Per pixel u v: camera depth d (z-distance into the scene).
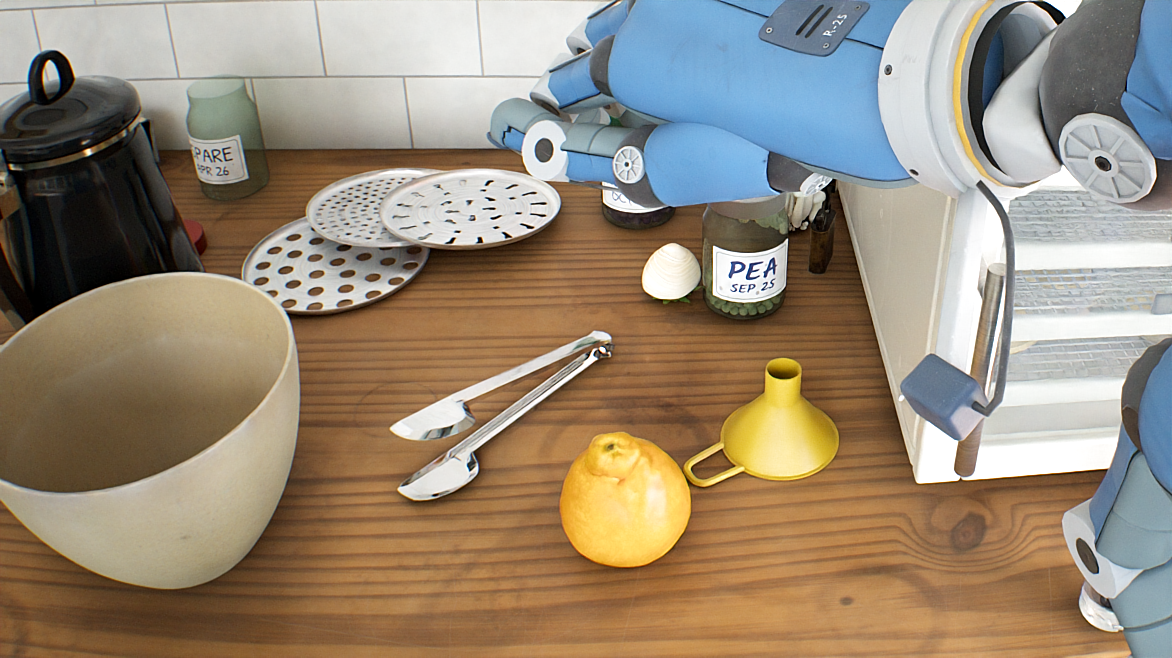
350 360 0.629
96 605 0.421
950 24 0.357
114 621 0.416
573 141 0.456
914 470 0.582
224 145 0.750
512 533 0.526
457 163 0.881
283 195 0.796
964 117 0.361
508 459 0.575
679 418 0.628
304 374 0.609
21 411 0.422
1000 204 0.359
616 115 0.565
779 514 0.567
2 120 0.456
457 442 0.580
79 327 0.463
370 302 0.681
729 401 0.649
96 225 0.486
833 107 0.389
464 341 0.665
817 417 0.619
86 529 0.360
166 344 0.503
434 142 0.896
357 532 0.506
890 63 0.371
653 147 0.433
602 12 0.504
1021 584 0.541
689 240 0.815
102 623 0.413
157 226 0.528
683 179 0.429
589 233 0.806
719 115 0.410
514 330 0.683
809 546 0.549
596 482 0.489
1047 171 0.345
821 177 0.423
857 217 0.780
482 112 0.892
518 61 0.877
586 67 0.448
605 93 0.446
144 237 0.516
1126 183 0.321
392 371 0.627
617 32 0.483
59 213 0.468
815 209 0.852
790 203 0.830
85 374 0.468
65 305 0.453
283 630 0.441
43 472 0.425
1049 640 0.509
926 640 0.501
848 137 0.388
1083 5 0.336
